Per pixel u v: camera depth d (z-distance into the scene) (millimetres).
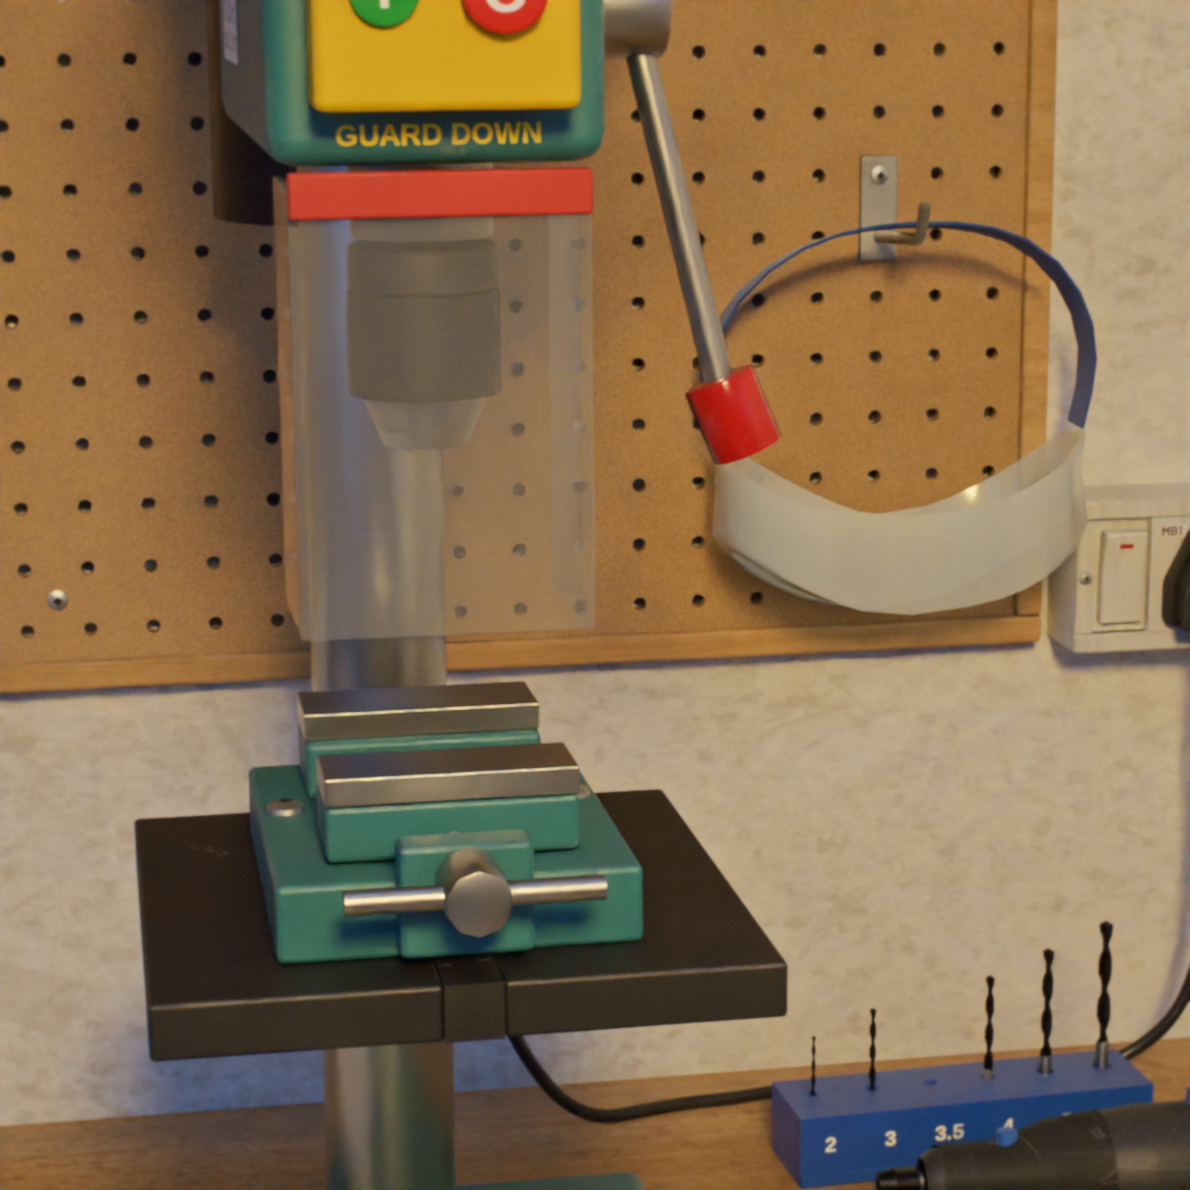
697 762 1237
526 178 741
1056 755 1267
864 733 1248
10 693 1178
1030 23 1175
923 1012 1282
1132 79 1206
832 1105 1138
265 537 1168
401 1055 973
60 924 1203
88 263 1131
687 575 1203
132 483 1153
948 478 1214
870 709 1246
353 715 836
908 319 1196
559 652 1196
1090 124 1207
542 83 718
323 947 761
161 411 1149
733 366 1187
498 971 755
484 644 1190
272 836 801
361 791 768
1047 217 1193
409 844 749
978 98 1181
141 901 816
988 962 1282
